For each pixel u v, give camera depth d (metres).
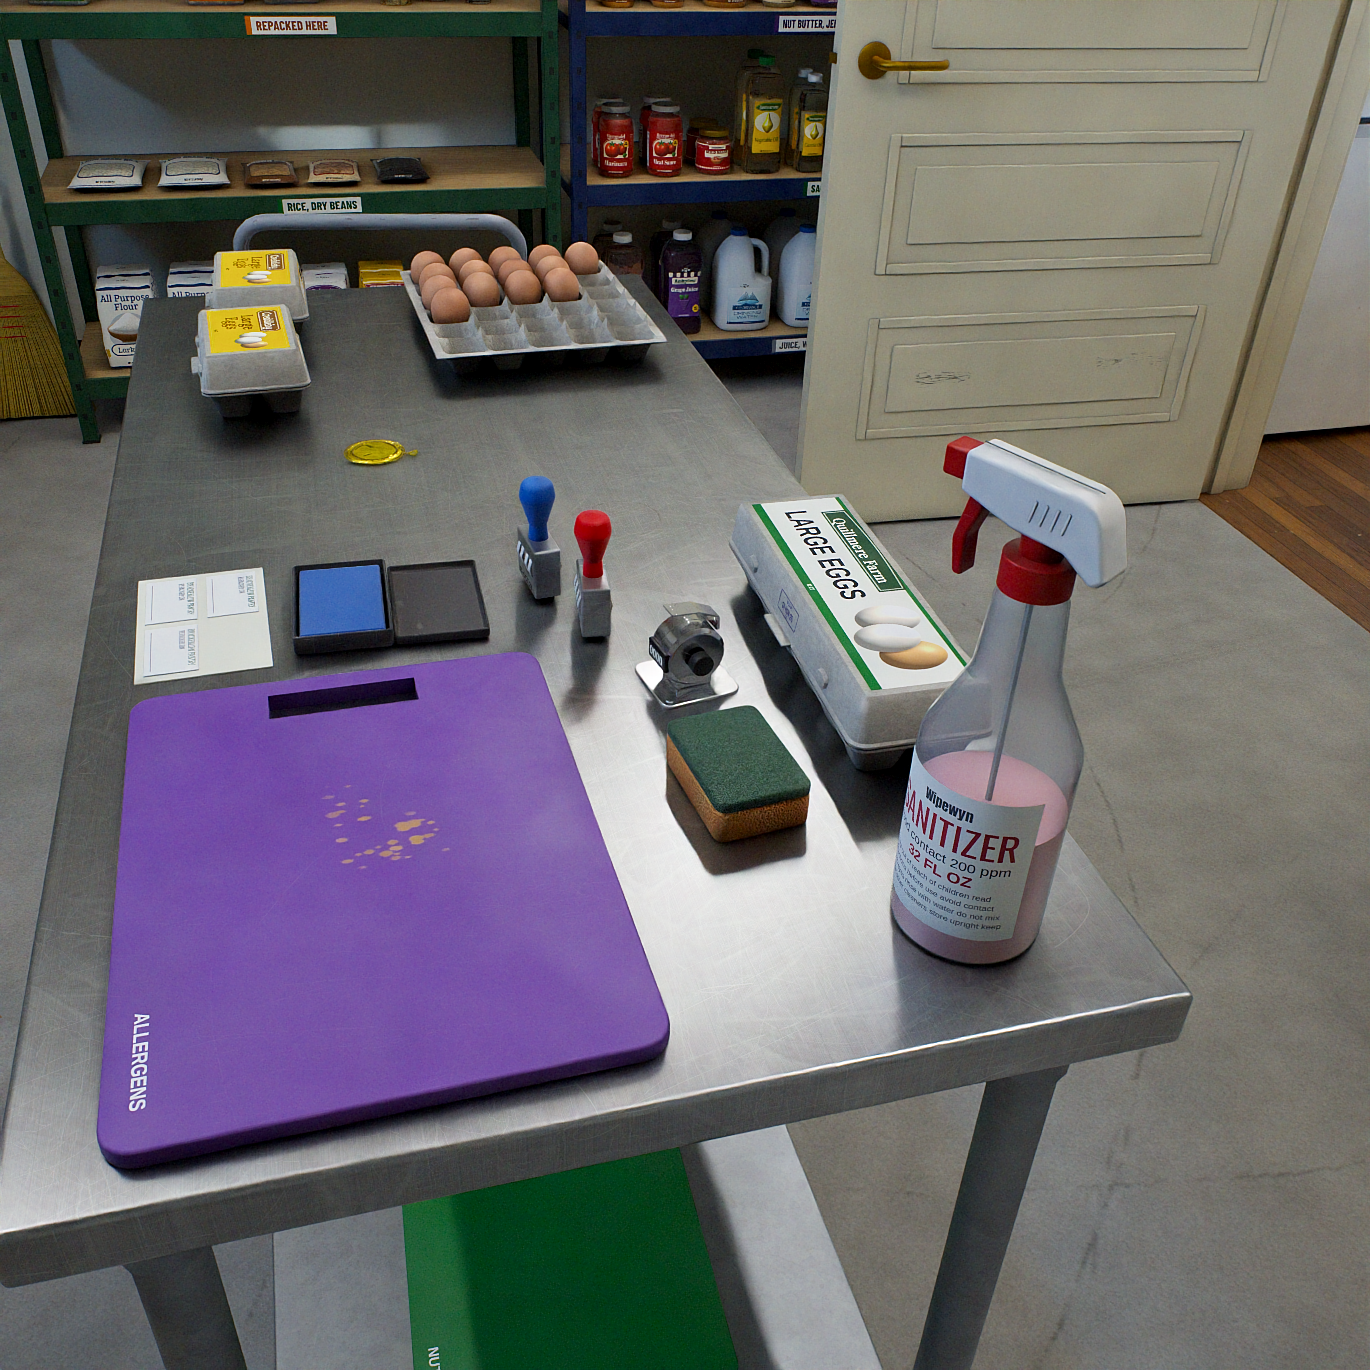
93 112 3.266
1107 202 2.712
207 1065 0.654
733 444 1.314
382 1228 1.281
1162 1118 1.713
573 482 1.232
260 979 0.702
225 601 1.033
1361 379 3.455
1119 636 2.687
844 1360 1.191
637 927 0.761
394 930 0.735
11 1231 0.592
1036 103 2.569
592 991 0.703
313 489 1.201
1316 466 3.407
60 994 0.705
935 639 0.900
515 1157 0.653
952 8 2.432
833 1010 0.715
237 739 0.872
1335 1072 1.785
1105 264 2.790
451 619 1.022
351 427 1.315
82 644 2.528
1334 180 2.860
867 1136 1.674
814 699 0.956
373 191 3.122
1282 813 2.237
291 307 1.461
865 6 2.402
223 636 0.994
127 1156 0.613
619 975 0.713
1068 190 2.679
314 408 1.351
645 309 1.635
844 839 0.830
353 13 2.893
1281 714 2.478
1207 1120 1.713
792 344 3.615
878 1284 1.510
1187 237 2.799
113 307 3.153
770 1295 1.239
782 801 0.822
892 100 2.507
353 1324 1.202
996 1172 0.846
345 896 0.755
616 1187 1.313
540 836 0.803
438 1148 0.636
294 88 3.353
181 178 3.053
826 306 2.713
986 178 2.628
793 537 1.013
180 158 3.142
